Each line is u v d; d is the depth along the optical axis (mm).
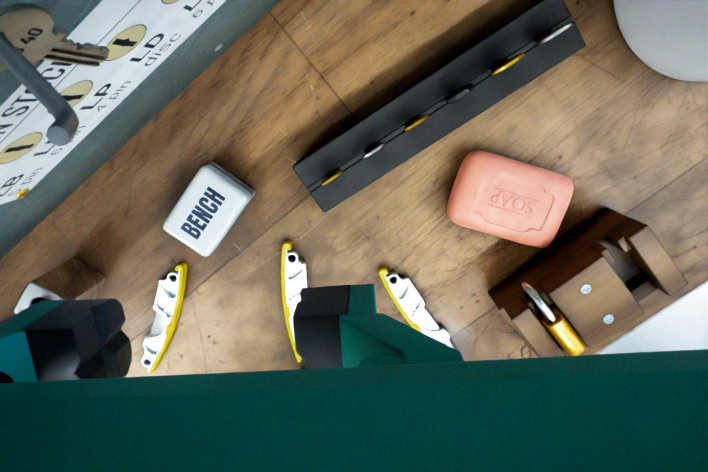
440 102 361
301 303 90
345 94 395
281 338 453
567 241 412
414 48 385
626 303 371
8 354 83
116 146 394
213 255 432
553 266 396
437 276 435
